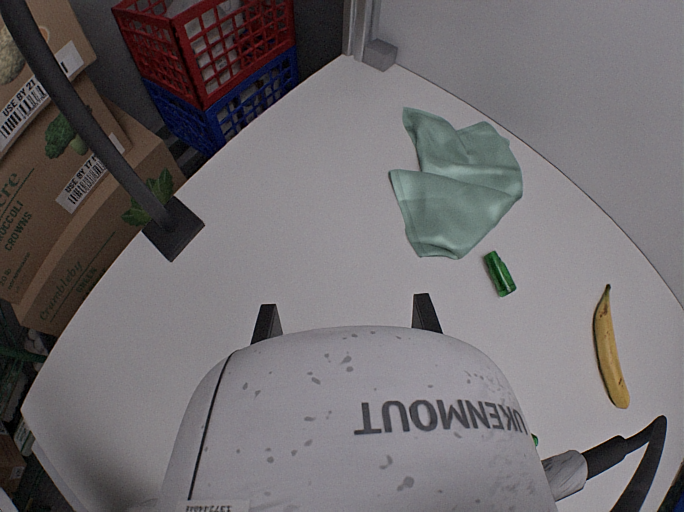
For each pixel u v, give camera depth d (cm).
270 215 37.9
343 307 34.5
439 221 36.4
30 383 97.9
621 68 22.3
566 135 36.3
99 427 28.6
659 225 31.5
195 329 33.3
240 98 80.6
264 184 39.4
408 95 45.2
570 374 31.6
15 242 46.4
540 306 34.6
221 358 32.4
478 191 37.8
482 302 34.8
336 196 38.9
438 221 36.4
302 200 38.7
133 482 26.6
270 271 35.7
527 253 36.9
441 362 5.4
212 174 39.9
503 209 36.9
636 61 19.8
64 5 26.7
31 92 32.7
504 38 31.9
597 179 37.0
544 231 38.0
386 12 40.1
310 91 45.0
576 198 40.1
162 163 72.4
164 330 33.1
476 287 35.4
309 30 98.3
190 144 101.4
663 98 19.7
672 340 32.1
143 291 34.5
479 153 41.2
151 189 74.1
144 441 28.6
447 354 5.6
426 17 36.9
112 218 67.2
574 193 40.4
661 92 19.4
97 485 25.6
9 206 41.4
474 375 5.3
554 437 29.0
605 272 36.2
